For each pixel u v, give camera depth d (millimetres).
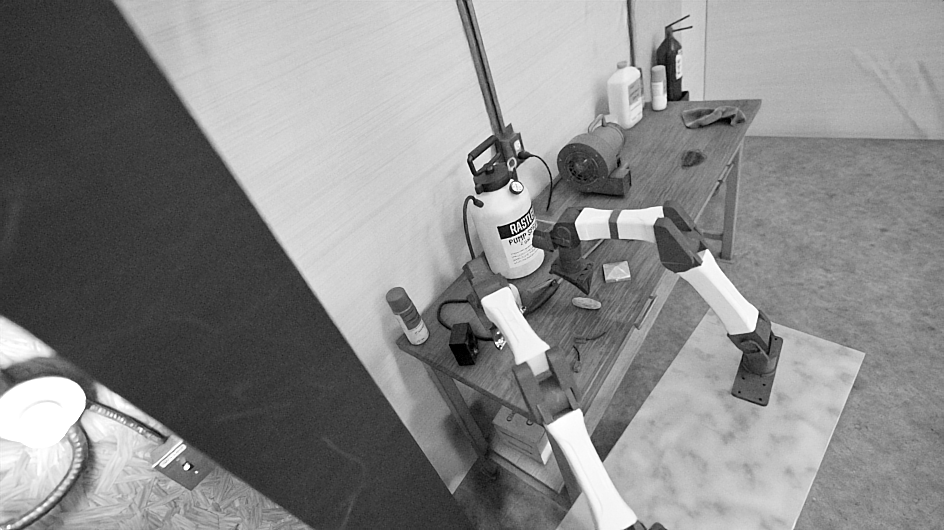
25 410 681
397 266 1339
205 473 932
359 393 633
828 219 2435
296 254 1076
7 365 703
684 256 840
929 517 1348
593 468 703
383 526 783
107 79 321
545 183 1885
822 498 1462
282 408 532
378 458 714
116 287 363
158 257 380
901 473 1453
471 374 1160
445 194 1430
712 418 924
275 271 472
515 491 1775
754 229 2543
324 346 556
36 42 289
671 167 1662
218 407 465
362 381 631
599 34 1969
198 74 845
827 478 1502
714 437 893
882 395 1655
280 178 1008
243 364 474
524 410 1030
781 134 3205
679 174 1609
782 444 847
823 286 2105
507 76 1543
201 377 441
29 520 734
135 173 351
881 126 2817
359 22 1076
